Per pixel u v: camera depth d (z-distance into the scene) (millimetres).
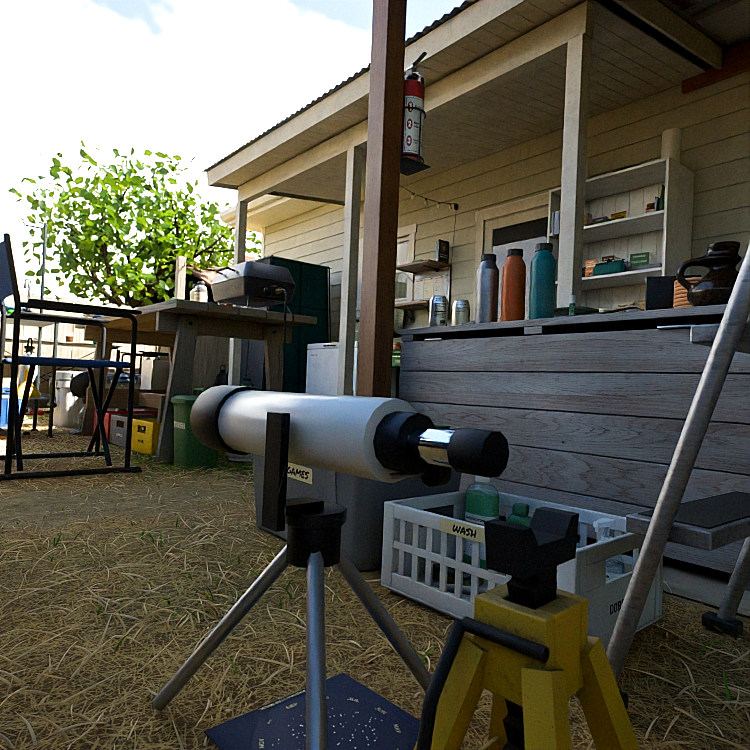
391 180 2028
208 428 725
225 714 682
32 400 5915
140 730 646
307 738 491
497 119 4615
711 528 681
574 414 1497
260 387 6525
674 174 3851
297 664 790
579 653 431
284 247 8385
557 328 1635
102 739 628
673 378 1314
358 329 6030
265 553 1280
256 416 650
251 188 5827
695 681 814
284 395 649
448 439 470
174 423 2587
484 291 1833
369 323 2007
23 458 2595
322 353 6337
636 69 3892
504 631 409
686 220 3983
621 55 3680
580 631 434
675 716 713
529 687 390
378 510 1207
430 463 493
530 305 1698
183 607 955
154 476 2305
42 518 1582
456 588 963
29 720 659
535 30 3259
